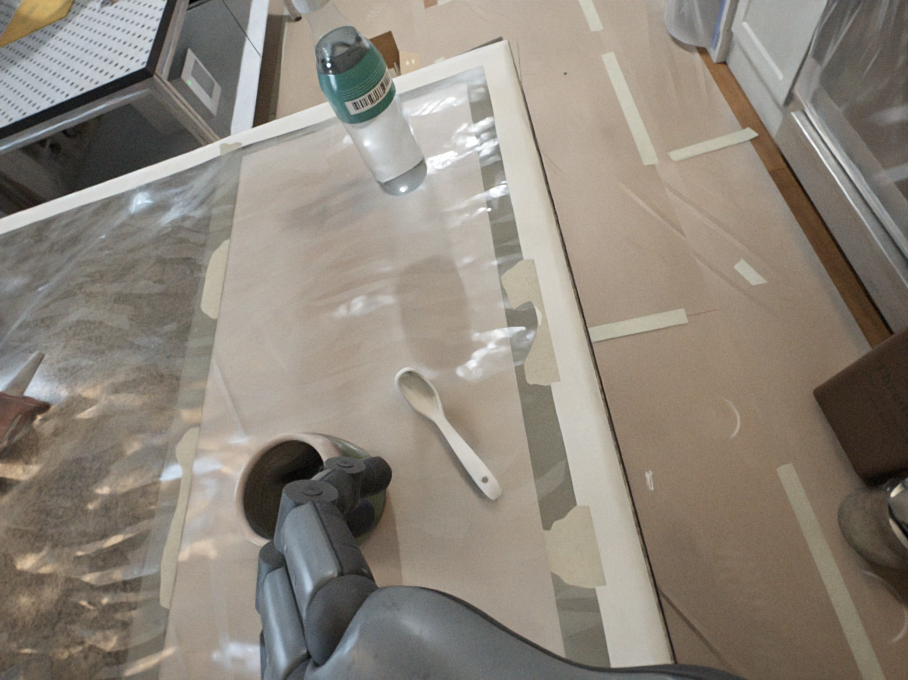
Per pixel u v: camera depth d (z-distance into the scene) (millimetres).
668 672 74
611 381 1259
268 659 112
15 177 2029
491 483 339
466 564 330
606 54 1798
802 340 1163
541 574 314
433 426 382
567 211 1539
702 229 1370
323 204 538
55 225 696
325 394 426
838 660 902
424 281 448
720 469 1097
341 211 525
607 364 1282
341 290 474
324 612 93
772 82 1333
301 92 2310
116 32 1463
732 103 1533
